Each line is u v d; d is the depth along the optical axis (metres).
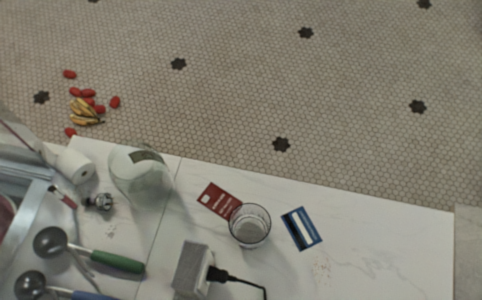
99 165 0.930
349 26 2.292
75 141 0.957
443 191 1.860
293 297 0.800
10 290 0.813
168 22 2.323
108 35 2.287
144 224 0.868
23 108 2.085
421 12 2.330
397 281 0.811
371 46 2.228
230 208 0.880
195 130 2.016
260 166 1.927
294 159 1.940
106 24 2.323
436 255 0.832
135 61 2.206
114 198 0.895
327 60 2.191
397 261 0.828
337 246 0.843
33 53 2.239
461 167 1.910
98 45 2.257
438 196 1.850
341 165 1.923
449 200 1.841
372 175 1.899
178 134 2.007
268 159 1.942
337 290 0.805
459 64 2.168
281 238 0.851
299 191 0.896
